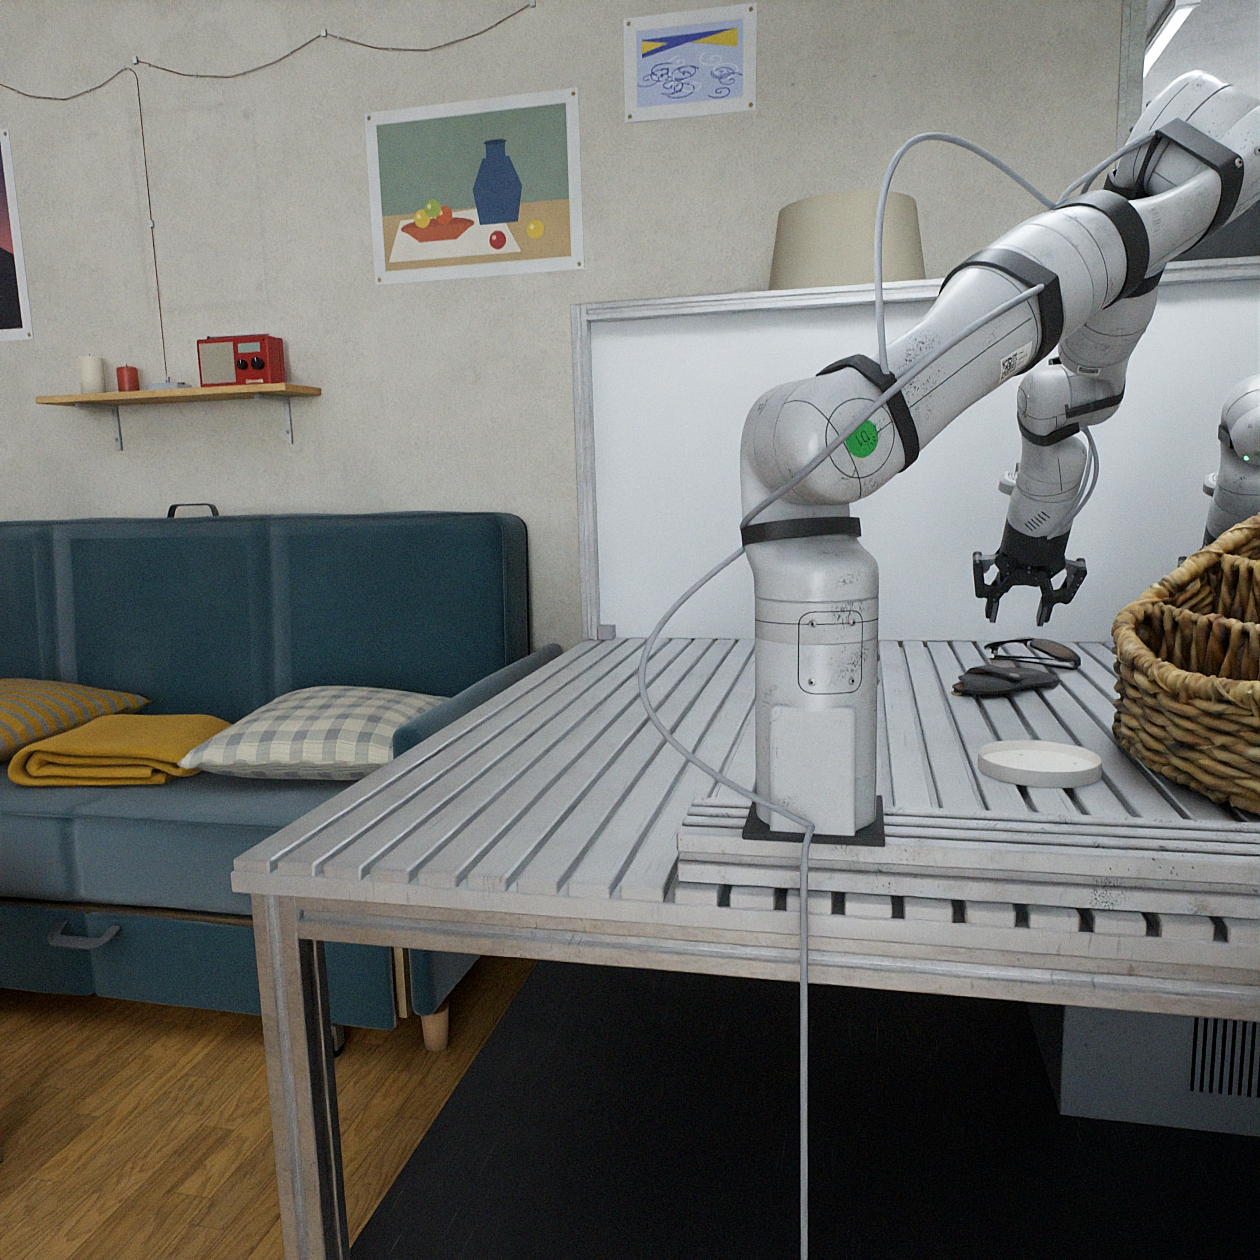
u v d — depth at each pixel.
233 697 2.477
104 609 2.539
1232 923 0.673
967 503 1.740
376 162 2.431
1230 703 0.875
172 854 1.777
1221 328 1.609
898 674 1.511
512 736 1.214
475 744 1.183
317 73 2.431
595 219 2.336
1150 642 1.089
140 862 1.796
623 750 1.174
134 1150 1.549
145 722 2.154
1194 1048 1.158
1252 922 0.674
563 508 2.466
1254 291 1.590
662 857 0.818
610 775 1.045
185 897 1.787
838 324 1.741
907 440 0.691
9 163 2.660
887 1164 1.131
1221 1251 0.993
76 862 1.834
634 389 1.840
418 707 2.056
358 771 1.858
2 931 1.897
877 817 0.763
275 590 2.423
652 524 1.873
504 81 2.332
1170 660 1.054
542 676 1.574
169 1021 1.921
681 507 1.855
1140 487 1.674
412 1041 1.828
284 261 2.529
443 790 1.011
